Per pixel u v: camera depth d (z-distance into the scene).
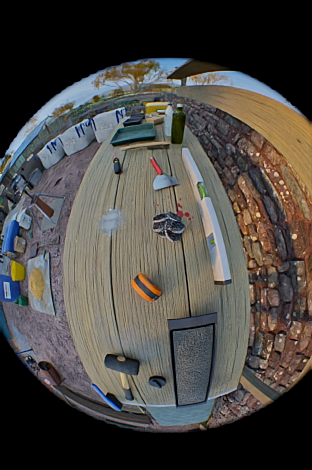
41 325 0.768
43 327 0.768
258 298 0.683
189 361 0.206
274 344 0.366
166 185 0.404
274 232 0.552
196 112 1.017
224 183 1.093
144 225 0.370
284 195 0.400
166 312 0.303
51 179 1.567
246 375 0.193
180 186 0.421
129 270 0.331
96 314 0.285
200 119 1.025
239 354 0.255
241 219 0.886
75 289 0.300
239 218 0.908
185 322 0.245
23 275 0.903
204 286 0.328
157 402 0.161
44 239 1.181
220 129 0.761
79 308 0.283
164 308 0.306
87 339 0.252
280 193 0.428
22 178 0.408
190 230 0.373
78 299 0.292
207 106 0.704
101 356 0.237
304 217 0.306
